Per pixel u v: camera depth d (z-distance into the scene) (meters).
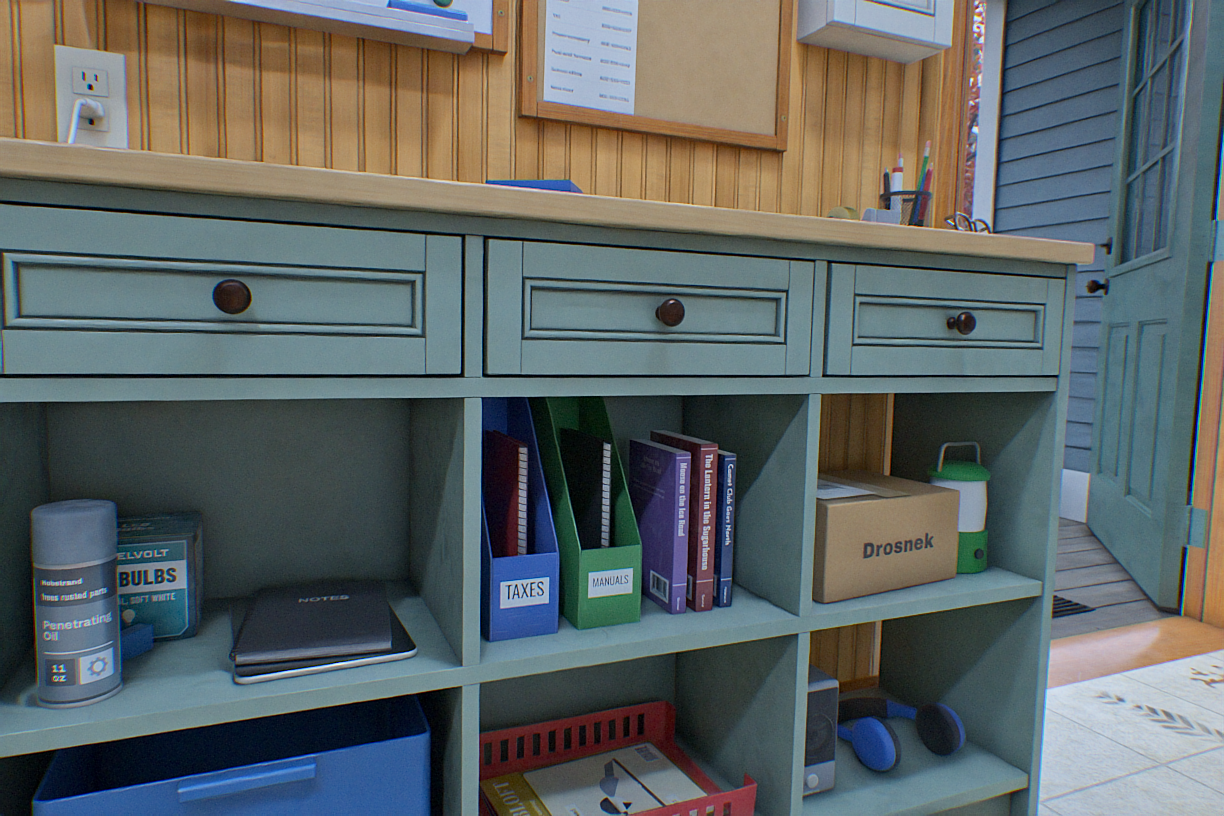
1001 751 1.222
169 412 0.963
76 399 0.661
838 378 0.973
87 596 0.708
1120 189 2.861
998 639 1.224
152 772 0.976
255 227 0.699
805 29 1.274
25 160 0.615
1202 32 2.065
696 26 1.212
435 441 0.925
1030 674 1.173
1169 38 2.396
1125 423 2.615
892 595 1.076
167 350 0.681
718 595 1.012
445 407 0.872
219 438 0.988
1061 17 3.321
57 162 0.623
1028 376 1.126
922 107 1.414
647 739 1.238
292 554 1.034
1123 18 3.084
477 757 0.830
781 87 1.273
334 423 1.040
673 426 1.242
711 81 1.230
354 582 1.015
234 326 0.700
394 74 1.056
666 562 0.990
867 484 1.160
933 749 1.229
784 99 1.277
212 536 0.994
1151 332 2.406
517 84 1.122
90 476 0.936
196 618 0.876
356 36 1.013
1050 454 1.139
